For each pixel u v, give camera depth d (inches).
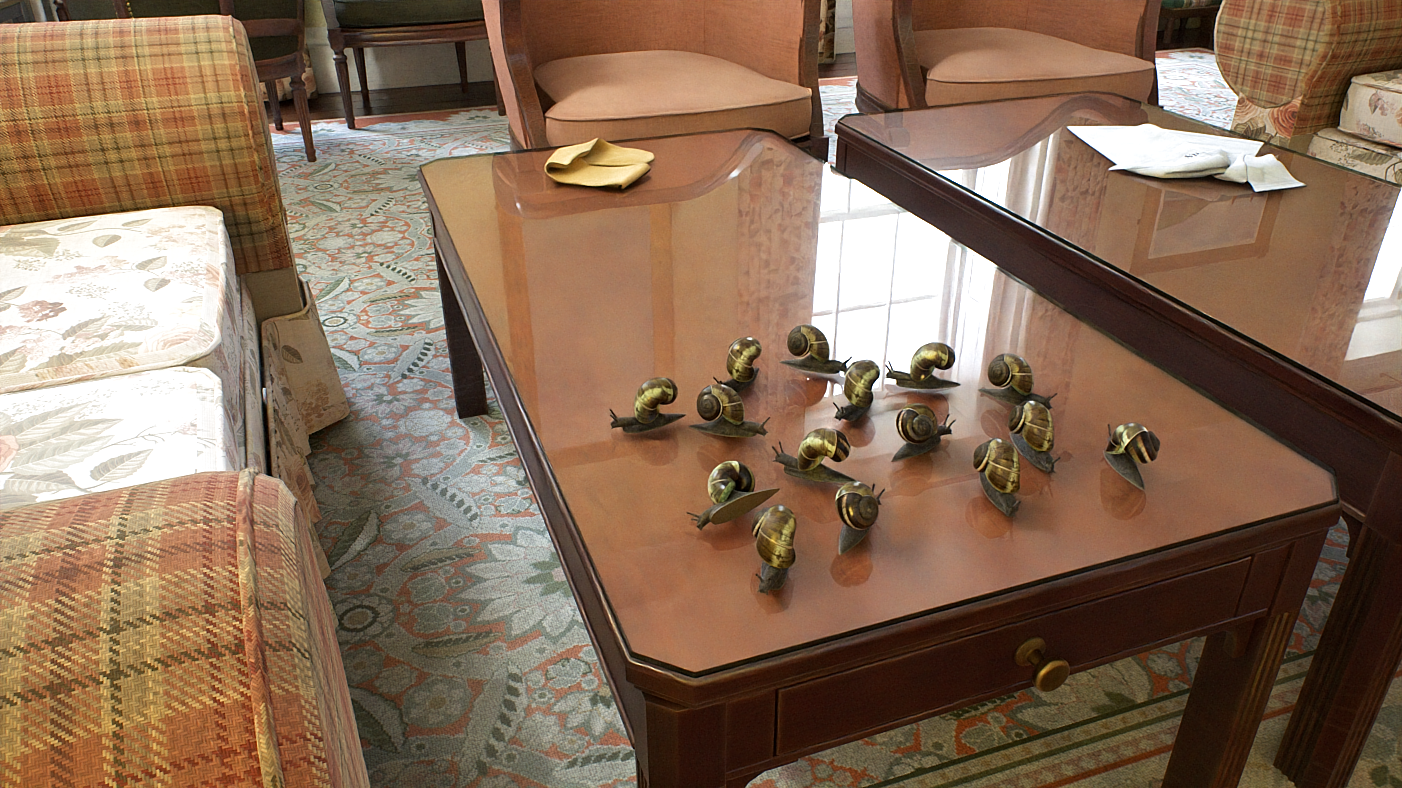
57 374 39.92
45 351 40.72
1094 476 32.62
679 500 31.55
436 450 66.17
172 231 52.67
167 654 14.11
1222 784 37.24
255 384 51.89
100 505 16.76
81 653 13.96
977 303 44.44
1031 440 32.57
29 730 13.25
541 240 51.38
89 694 13.63
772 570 27.49
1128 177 60.19
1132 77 92.77
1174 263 48.39
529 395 37.40
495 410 70.68
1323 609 52.49
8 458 33.22
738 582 28.12
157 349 41.34
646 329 42.26
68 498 17.90
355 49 147.94
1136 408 36.41
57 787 12.94
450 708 46.81
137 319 43.13
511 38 78.41
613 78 85.03
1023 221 53.64
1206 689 36.49
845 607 27.21
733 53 96.79
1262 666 34.47
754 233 52.16
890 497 31.65
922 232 52.20
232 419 40.76
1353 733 40.90
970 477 32.60
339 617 52.23
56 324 42.42
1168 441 34.46
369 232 101.78
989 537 29.85
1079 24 103.66
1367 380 38.17
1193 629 32.31
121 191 56.24
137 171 55.87
